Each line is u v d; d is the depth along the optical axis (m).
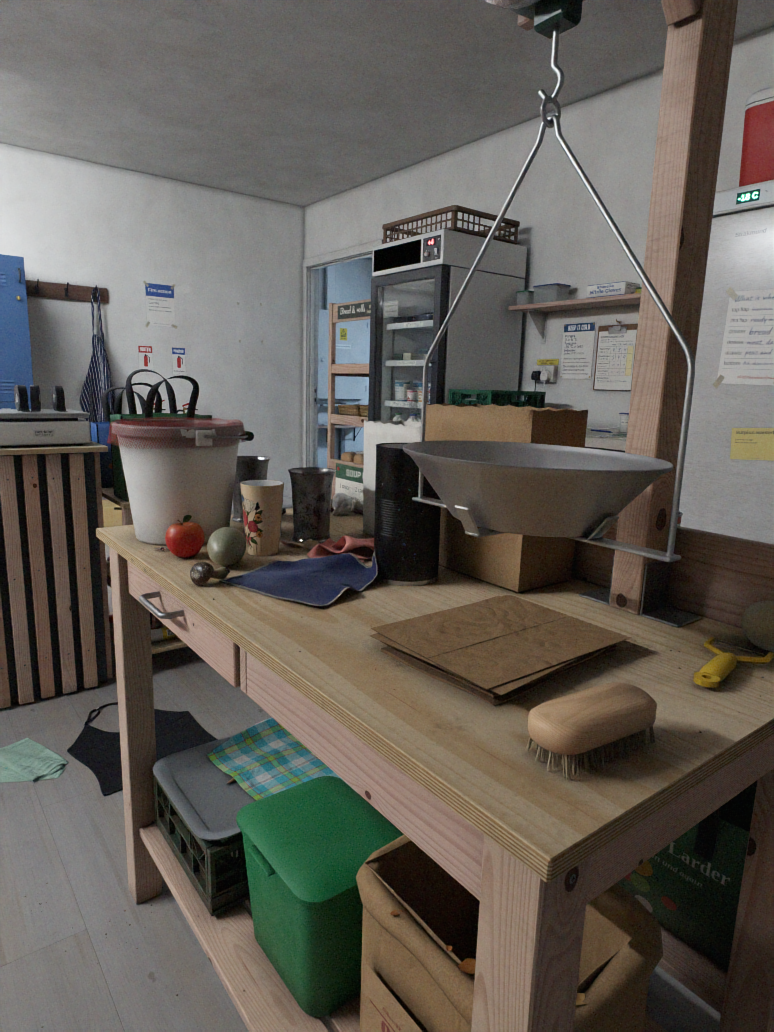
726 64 0.758
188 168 4.503
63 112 3.607
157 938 1.295
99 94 3.364
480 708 0.596
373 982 0.806
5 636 2.138
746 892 0.814
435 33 2.691
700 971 1.024
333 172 4.500
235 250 5.127
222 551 0.990
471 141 3.862
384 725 0.561
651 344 0.803
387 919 0.767
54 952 1.257
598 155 3.227
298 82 3.166
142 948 1.271
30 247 4.303
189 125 3.740
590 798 0.469
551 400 3.598
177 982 1.202
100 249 4.554
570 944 0.474
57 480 2.125
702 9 0.718
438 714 0.583
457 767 0.502
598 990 0.680
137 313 4.773
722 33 0.743
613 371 3.259
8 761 1.850
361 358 7.386
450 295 3.316
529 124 3.537
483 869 0.483
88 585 2.242
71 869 1.469
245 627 0.775
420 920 0.761
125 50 2.904
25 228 4.268
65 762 1.870
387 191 4.542
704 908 1.030
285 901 0.942
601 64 2.908
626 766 0.510
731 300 2.168
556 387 3.563
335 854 0.956
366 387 7.779
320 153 4.135
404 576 0.951
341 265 7.292
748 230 2.107
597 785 0.484
